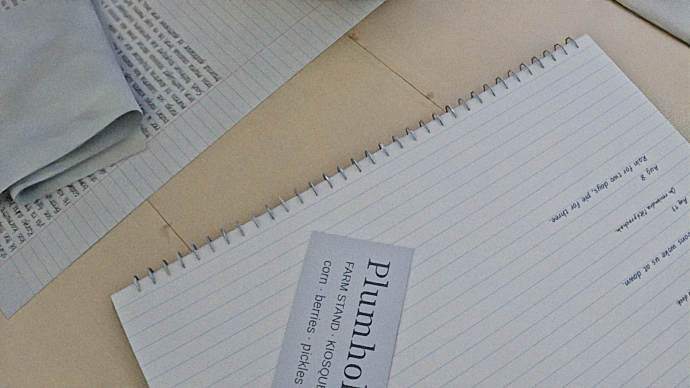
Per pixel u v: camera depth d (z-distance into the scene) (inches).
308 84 16.03
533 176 14.60
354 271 13.02
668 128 15.52
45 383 11.21
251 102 15.60
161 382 11.29
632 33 17.58
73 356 11.63
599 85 16.12
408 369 11.96
